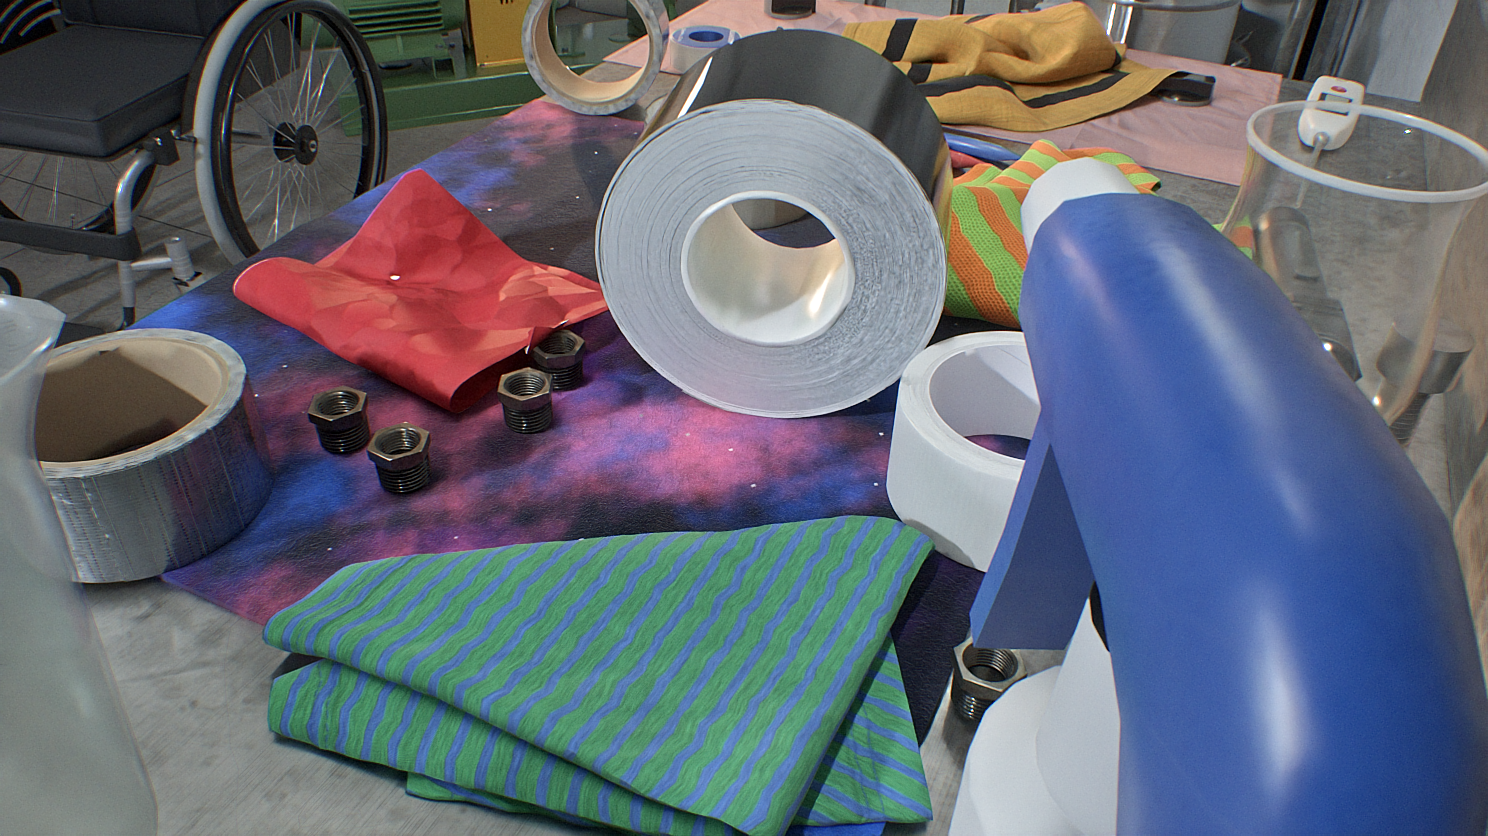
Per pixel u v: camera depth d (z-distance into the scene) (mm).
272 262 539
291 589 393
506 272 564
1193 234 115
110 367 434
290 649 357
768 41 457
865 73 442
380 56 2984
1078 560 149
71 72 1936
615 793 322
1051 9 867
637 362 516
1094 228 119
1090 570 151
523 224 624
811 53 442
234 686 362
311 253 590
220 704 356
